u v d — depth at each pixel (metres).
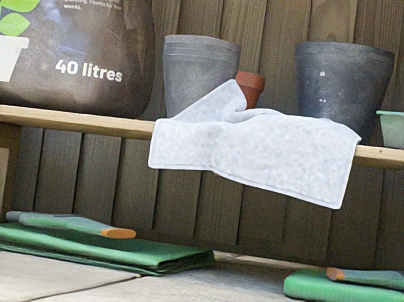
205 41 1.445
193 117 1.448
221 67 1.456
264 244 1.885
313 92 1.566
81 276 1.302
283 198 1.862
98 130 1.644
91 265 1.460
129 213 1.958
